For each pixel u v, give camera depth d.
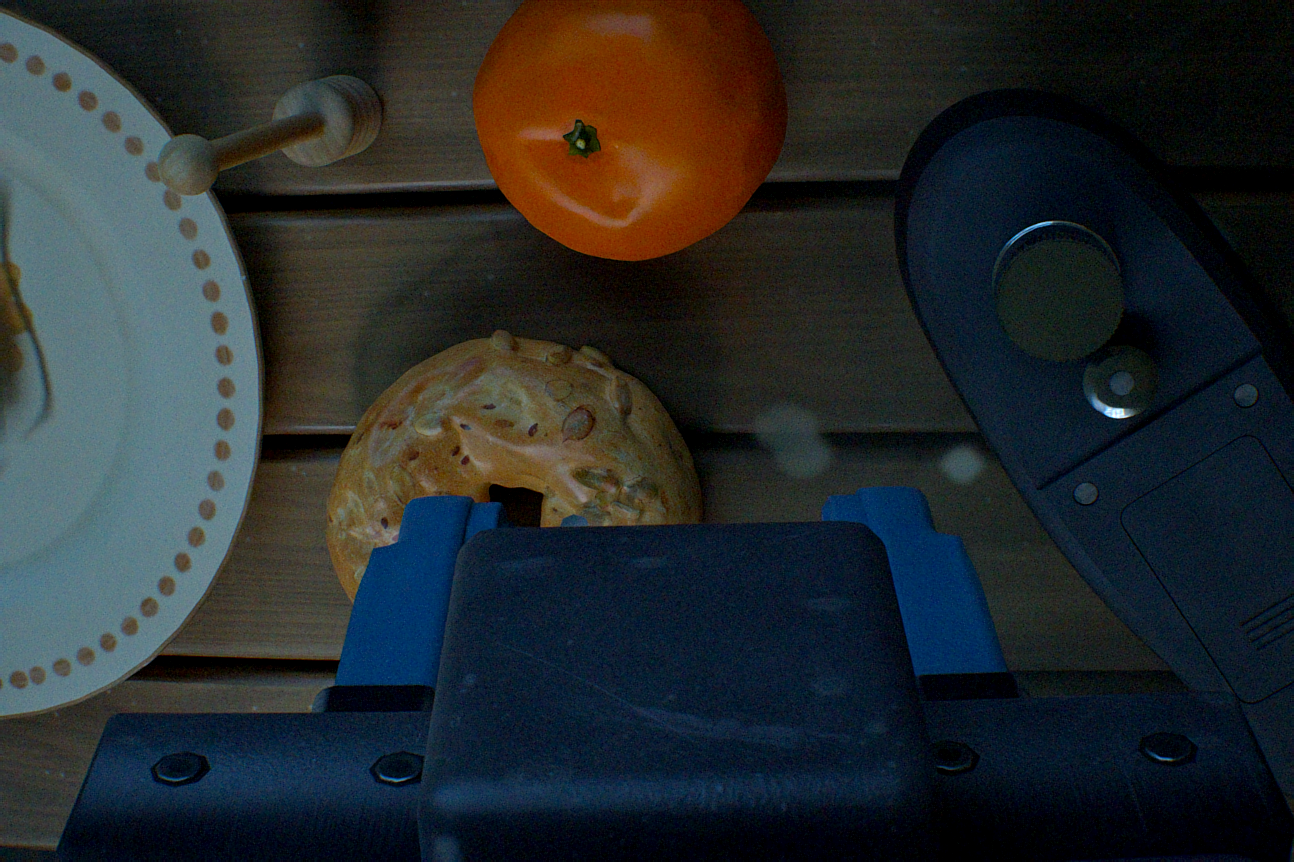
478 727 0.121
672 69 0.417
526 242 0.482
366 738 0.157
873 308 0.471
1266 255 0.453
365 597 0.191
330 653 0.515
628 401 0.465
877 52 0.457
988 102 0.408
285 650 0.518
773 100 0.430
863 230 0.468
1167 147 0.451
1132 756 0.152
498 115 0.432
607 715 0.122
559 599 0.135
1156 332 0.403
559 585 0.137
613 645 0.129
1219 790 0.147
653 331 0.482
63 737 0.536
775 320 0.476
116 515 0.504
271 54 0.482
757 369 0.479
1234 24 0.442
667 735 0.120
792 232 0.470
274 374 0.501
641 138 0.421
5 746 0.540
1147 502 0.413
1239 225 0.452
